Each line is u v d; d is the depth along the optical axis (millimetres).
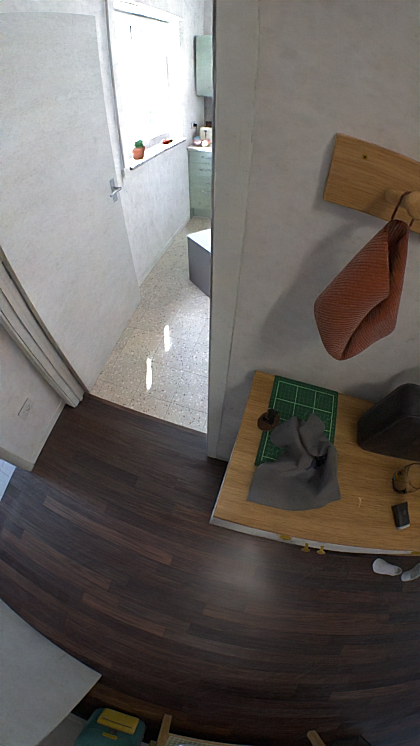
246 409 649
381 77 159
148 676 808
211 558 1234
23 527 1262
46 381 1512
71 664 752
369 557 1160
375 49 131
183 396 1781
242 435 613
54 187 971
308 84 206
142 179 1842
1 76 427
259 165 323
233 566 1206
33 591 1042
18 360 1246
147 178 1902
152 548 1261
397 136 213
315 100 221
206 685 782
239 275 488
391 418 459
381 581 1059
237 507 523
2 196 732
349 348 376
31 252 988
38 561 1156
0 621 761
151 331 2086
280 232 402
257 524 501
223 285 518
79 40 585
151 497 1424
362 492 522
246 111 254
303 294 486
